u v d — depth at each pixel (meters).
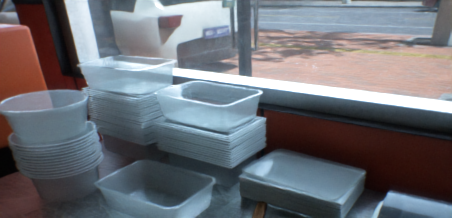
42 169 0.647
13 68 0.880
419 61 5.208
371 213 0.635
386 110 0.672
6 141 0.911
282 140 0.790
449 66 4.873
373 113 0.688
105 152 0.898
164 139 0.741
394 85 4.068
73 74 1.131
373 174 0.707
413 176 0.665
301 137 0.760
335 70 4.822
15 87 0.895
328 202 0.592
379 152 0.681
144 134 0.778
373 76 4.467
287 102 0.779
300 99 0.759
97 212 0.659
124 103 0.766
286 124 0.767
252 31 8.941
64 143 0.635
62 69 1.127
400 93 3.775
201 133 0.681
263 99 0.808
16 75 0.889
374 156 0.690
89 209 0.669
